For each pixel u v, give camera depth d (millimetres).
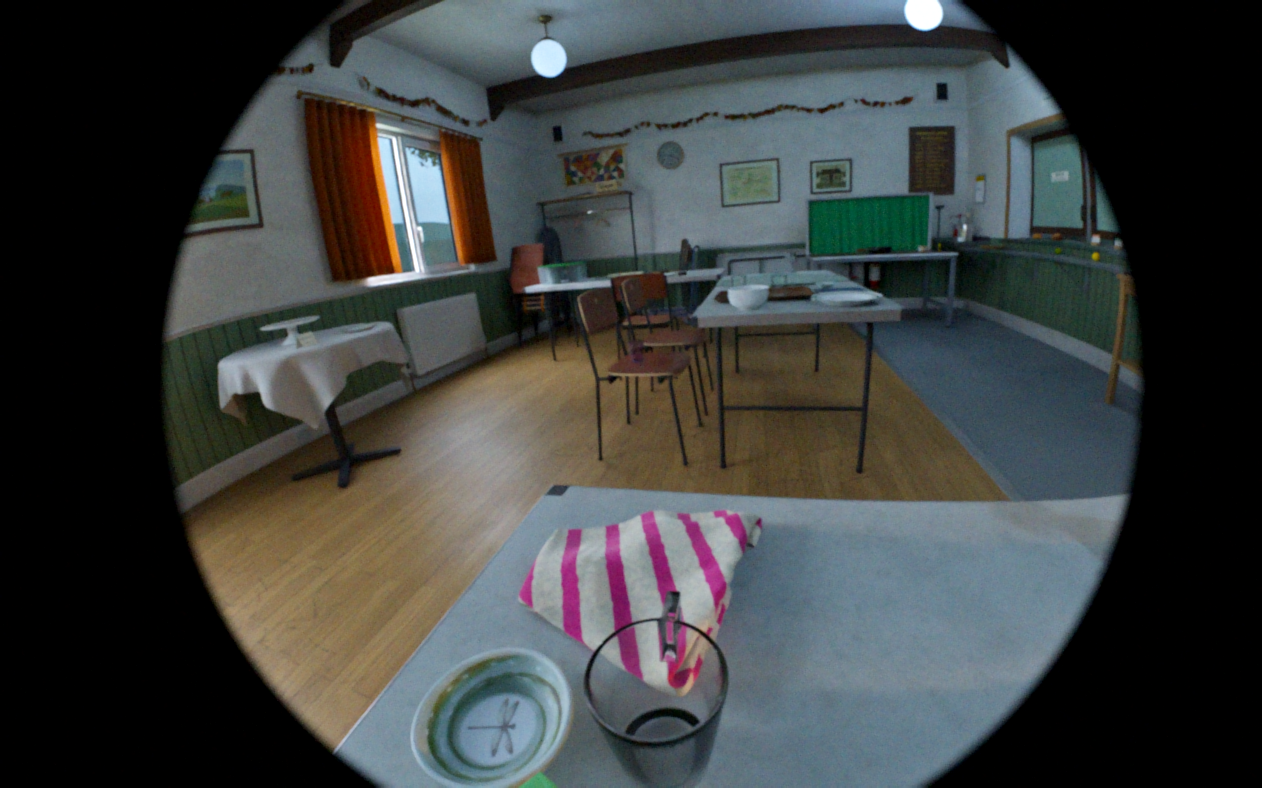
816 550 366
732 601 322
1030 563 309
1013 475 1629
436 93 3758
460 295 4137
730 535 364
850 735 213
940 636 265
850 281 2292
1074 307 2965
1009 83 3372
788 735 219
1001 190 3963
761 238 5502
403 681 266
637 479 1920
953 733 198
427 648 294
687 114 5214
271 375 1655
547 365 4057
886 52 4154
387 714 240
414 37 3113
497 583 359
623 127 5437
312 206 2647
